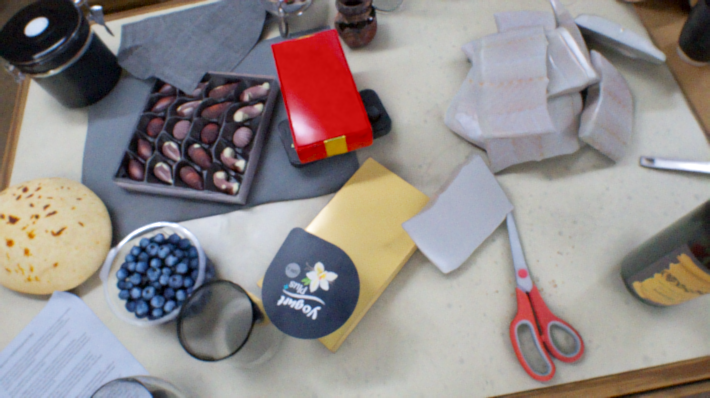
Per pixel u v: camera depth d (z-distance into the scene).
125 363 0.547
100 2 0.793
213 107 0.674
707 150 0.584
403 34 0.719
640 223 0.554
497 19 0.631
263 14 0.765
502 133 0.543
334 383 0.514
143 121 0.672
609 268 0.535
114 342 0.559
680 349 0.490
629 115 0.586
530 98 0.528
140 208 0.635
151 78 0.732
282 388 0.517
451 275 0.552
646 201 0.564
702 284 0.402
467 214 0.547
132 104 0.716
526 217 0.572
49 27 0.635
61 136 0.706
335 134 0.540
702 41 0.584
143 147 0.652
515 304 0.529
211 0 0.799
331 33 0.628
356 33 0.682
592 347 0.501
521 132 0.536
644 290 0.479
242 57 0.729
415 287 0.550
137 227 0.622
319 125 0.549
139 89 0.727
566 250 0.550
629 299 0.518
